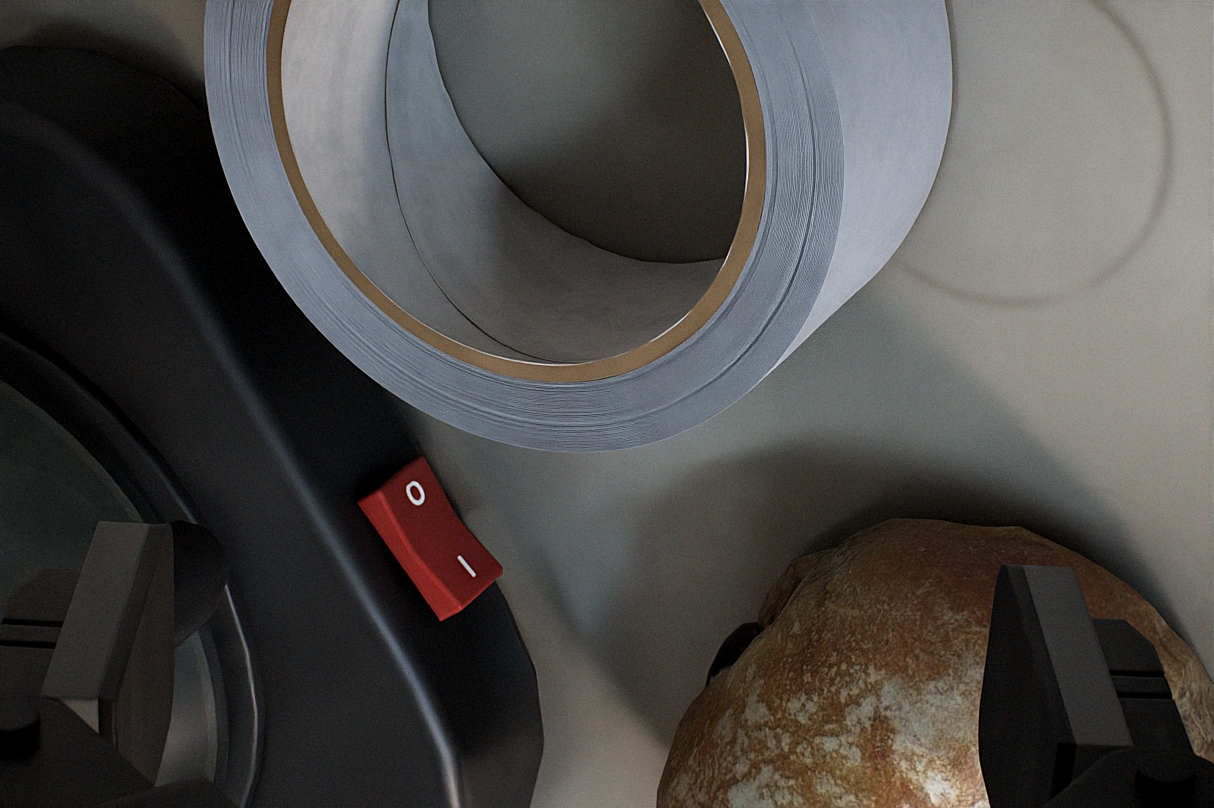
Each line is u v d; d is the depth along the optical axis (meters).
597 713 0.532
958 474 0.476
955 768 0.435
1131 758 0.238
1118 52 0.432
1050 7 0.434
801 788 0.445
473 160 0.490
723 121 0.469
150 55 0.518
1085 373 0.457
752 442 0.492
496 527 0.525
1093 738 0.242
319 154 0.459
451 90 0.491
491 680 0.512
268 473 0.491
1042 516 0.472
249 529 0.499
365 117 0.471
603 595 0.520
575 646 0.528
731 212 0.475
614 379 0.443
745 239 0.422
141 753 0.257
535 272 0.477
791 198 0.416
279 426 0.490
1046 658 0.255
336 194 0.460
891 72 0.423
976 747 0.435
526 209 0.491
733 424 0.492
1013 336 0.460
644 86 0.473
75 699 0.239
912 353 0.470
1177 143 0.434
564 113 0.482
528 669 0.522
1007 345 0.462
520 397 0.453
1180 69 0.429
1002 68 0.442
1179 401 0.451
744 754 0.455
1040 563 0.454
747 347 0.430
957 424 0.472
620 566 0.516
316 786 0.517
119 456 0.502
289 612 0.502
